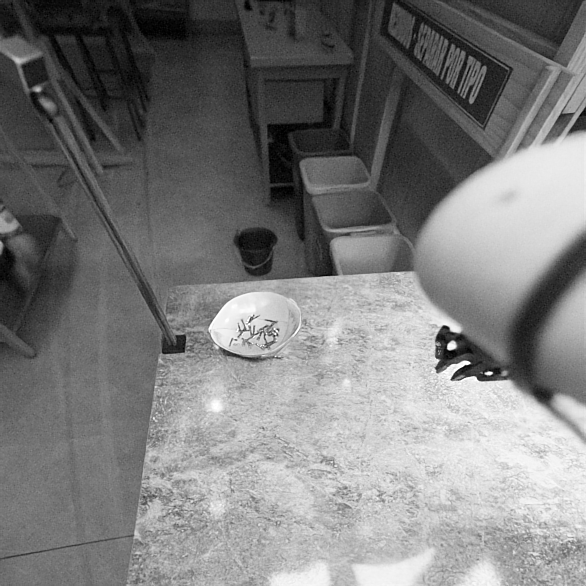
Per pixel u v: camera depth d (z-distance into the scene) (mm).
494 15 1134
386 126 1828
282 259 2341
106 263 2276
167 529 558
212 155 3263
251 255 2051
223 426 669
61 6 2587
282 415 686
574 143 145
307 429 669
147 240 2441
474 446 654
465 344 402
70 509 1357
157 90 4177
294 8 2068
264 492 596
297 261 2331
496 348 163
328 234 1488
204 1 5344
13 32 2644
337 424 677
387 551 545
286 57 1985
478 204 161
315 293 904
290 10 2148
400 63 1476
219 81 4441
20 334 1891
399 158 1863
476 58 1040
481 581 523
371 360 774
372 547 548
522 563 539
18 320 1717
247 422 676
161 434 657
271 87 2170
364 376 747
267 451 641
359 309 872
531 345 132
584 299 112
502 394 726
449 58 1160
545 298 122
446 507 586
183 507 578
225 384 728
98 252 2344
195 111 3864
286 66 2017
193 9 5394
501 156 944
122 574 1230
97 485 1414
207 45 5295
